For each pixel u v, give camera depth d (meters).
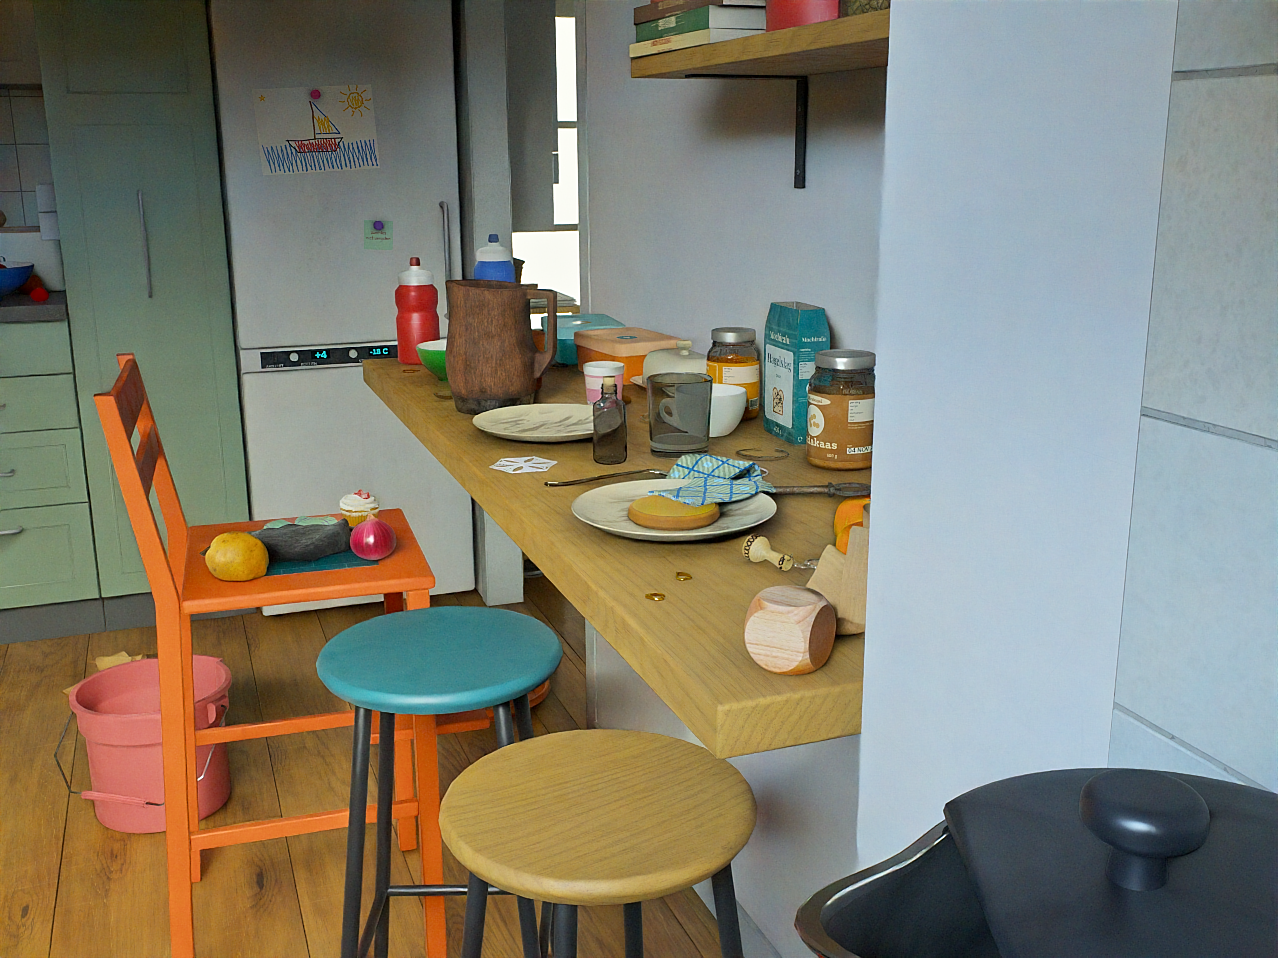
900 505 0.714
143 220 3.195
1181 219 0.488
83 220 3.182
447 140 3.378
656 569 1.112
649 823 1.225
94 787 2.471
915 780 0.726
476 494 1.466
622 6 2.223
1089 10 0.536
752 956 2.035
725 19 1.415
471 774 1.318
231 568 1.851
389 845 1.852
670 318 2.146
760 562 1.129
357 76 3.262
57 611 3.436
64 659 3.309
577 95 2.487
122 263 3.237
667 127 2.081
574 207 6.416
